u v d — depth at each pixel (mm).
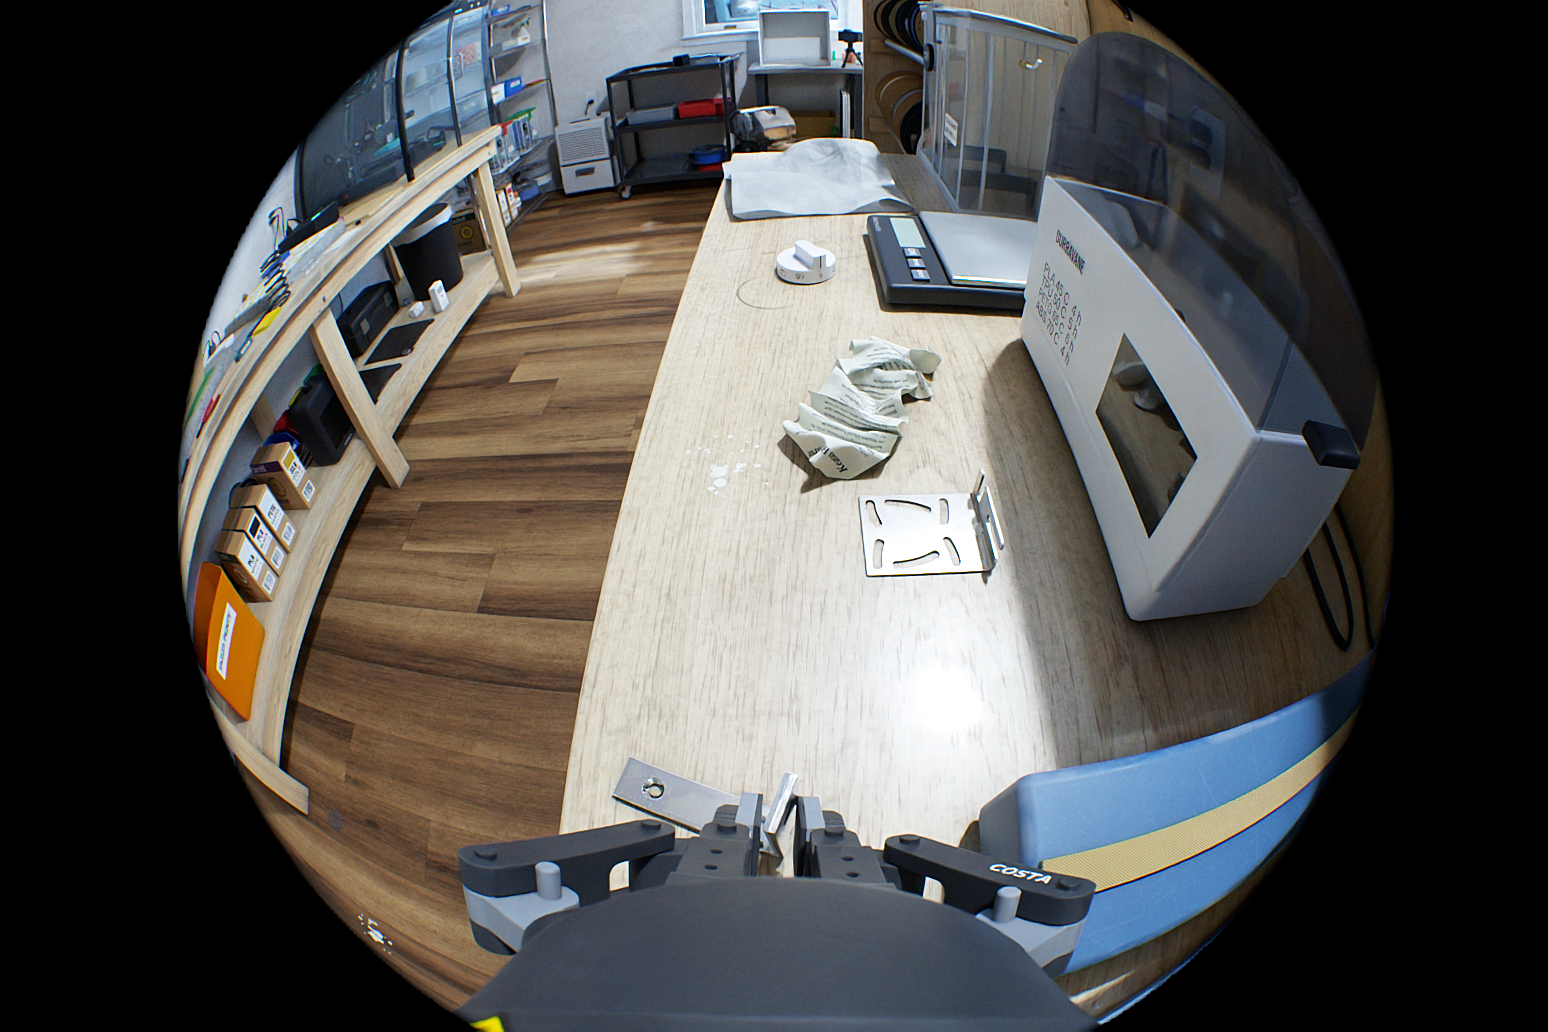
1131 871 133
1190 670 240
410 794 991
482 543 1441
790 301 450
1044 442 344
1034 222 503
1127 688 239
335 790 954
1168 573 219
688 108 2688
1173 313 203
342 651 1214
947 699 245
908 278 431
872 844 206
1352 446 137
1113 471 272
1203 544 202
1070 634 260
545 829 979
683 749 234
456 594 1339
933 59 545
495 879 84
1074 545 294
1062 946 80
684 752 233
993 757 226
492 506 1523
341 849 844
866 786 222
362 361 1711
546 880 90
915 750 231
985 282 420
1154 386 225
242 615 884
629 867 122
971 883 103
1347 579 255
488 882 83
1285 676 225
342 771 994
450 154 1495
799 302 449
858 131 2632
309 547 1174
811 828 140
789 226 548
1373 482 236
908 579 285
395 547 1438
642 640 268
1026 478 325
